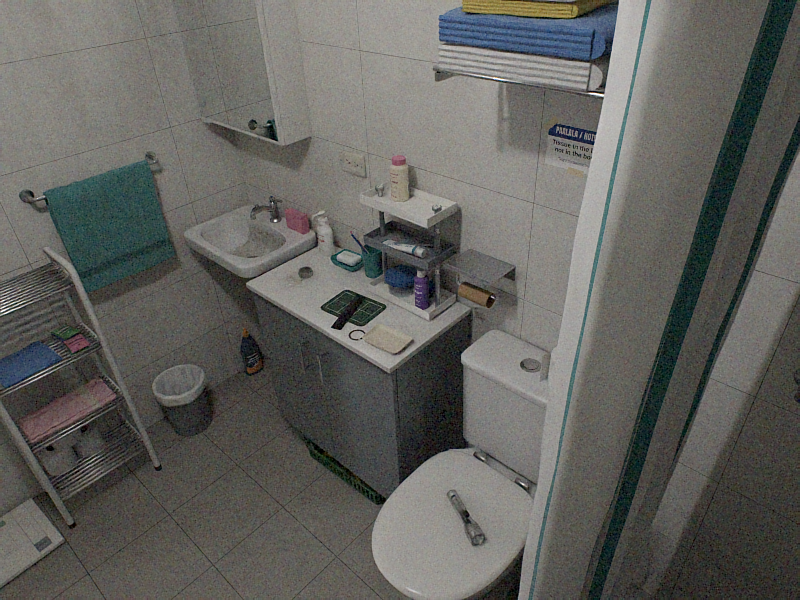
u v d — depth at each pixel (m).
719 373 1.314
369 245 1.749
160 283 2.295
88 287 2.009
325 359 1.829
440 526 1.543
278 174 2.205
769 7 0.437
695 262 0.691
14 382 1.802
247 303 2.665
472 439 1.795
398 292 1.840
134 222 2.038
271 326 1.998
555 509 0.793
